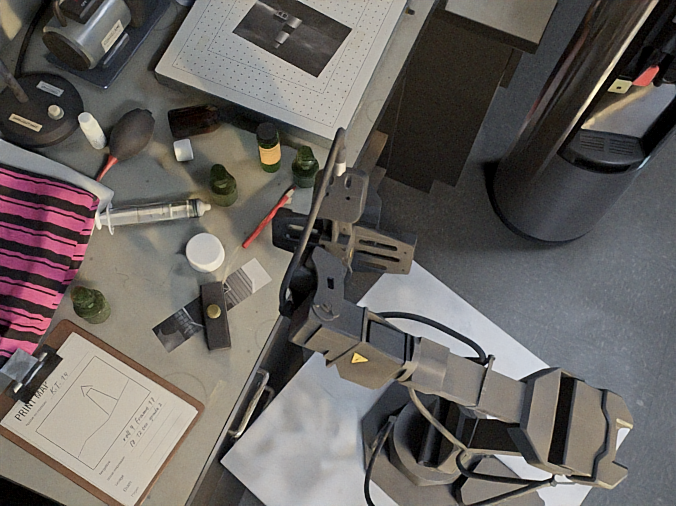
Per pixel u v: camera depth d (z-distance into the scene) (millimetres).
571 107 1521
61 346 992
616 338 1964
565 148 1617
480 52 1475
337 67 1144
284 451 1126
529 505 1059
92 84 1157
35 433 949
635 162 1598
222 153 1119
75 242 1020
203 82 1124
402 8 1191
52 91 1119
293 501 1100
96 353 989
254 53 1148
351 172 637
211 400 977
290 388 1163
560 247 2059
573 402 730
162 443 948
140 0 1143
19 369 967
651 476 1835
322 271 657
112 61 1154
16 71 1146
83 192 1029
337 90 1128
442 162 1916
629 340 1964
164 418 960
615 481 728
